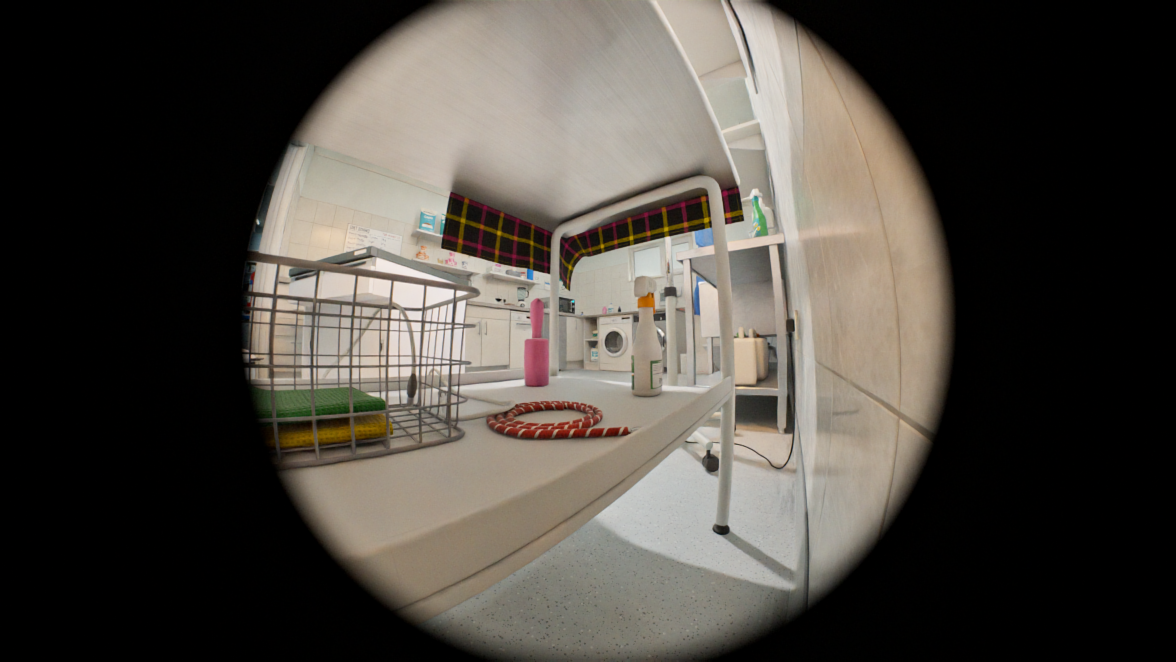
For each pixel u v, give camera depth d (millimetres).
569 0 214
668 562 401
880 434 101
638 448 187
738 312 1956
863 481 116
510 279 3968
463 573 78
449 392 231
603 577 373
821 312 302
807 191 284
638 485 704
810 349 450
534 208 728
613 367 4037
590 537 484
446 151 465
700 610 287
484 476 169
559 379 716
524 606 303
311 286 1224
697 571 370
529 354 593
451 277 1734
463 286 241
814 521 259
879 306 108
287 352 1533
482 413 294
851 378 166
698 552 419
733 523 493
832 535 161
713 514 537
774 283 1074
